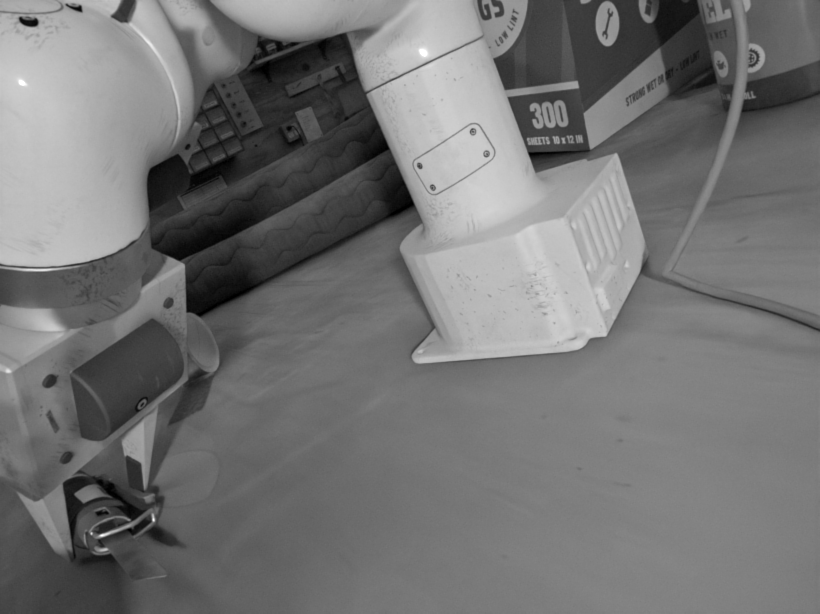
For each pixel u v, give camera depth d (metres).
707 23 0.616
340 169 0.967
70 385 0.269
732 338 0.291
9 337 0.248
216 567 0.303
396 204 0.934
